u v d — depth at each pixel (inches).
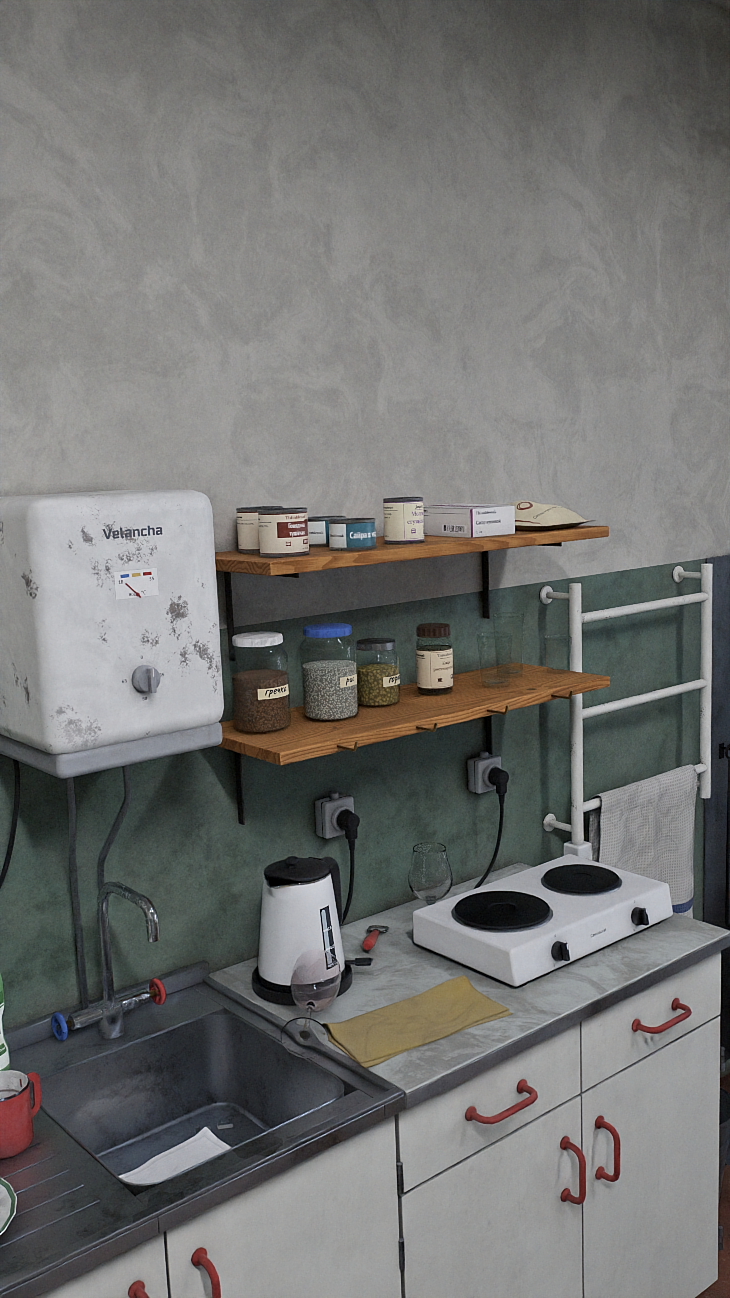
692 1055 89.92
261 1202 64.16
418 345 93.33
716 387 119.25
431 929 87.37
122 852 80.79
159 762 81.96
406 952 88.56
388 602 93.99
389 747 95.60
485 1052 73.45
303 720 84.14
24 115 71.42
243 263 82.30
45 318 73.53
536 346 101.93
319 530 83.68
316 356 87.09
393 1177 70.49
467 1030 76.29
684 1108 89.93
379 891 96.47
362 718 84.04
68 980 79.12
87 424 76.03
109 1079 75.49
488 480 99.81
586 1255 83.74
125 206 76.21
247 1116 78.93
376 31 87.65
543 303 101.95
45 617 64.39
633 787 110.57
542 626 106.01
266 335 84.11
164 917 83.48
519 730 105.42
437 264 93.76
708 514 120.54
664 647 118.00
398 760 96.38
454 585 98.48
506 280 98.83
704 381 117.86
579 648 103.43
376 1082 70.22
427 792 98.86
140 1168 73.30
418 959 87.26
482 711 86.63
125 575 66.86
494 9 94.95
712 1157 93.20
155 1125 77.71
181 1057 78.84
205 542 70.06
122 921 81.33
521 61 97.43
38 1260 55.98
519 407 101.33
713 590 122.03
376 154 88.79
